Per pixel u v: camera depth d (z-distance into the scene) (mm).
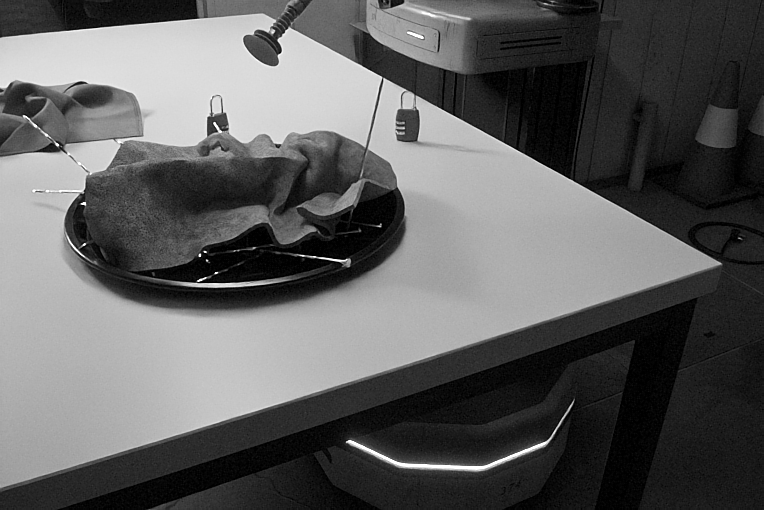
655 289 647
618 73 2598
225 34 1442
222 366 532
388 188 731
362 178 758
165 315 586
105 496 474
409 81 2223
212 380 518
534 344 599
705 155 2717
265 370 529
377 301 613
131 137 933
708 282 684
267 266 656
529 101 1168
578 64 1185
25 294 607
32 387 504
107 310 590
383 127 986
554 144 1230
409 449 1291
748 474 1533
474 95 1298
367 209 763
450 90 1364
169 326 573
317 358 543
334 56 1308
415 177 841
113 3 4322
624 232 734
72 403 491
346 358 544
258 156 805
